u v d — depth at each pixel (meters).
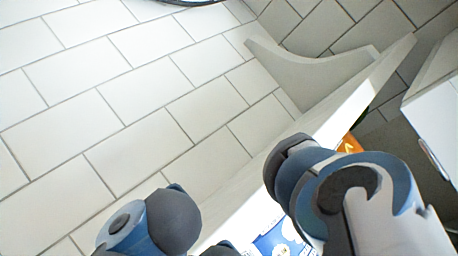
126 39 0.540
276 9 0.669
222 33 0.647
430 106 0.291
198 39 0.611
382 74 0.378
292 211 0.083
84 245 0.388
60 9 0.512
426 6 0.470
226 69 0.608
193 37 0.607
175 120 0.514
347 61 0.528
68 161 0.421
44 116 0.431
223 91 0.581
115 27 0.542
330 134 0.282
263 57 0.645
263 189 0.226
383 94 0.599
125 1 0.577
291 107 0.641
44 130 0.423
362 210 0.059
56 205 0.393
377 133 0.655
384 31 0.539
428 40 0.493
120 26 0.547
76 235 0.389
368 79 0.355
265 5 0.682
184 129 0.514
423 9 0.475
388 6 0.513
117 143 0.459
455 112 0.276
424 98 0.292
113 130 0.464
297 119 0.618
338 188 0.068
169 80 0.541
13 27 0.464
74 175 0.417
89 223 0.401
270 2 0.670
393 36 0.532
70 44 0.492
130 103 0.493
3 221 0.361
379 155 0.068
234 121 0.563
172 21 0.603
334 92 0.538
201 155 0.507
